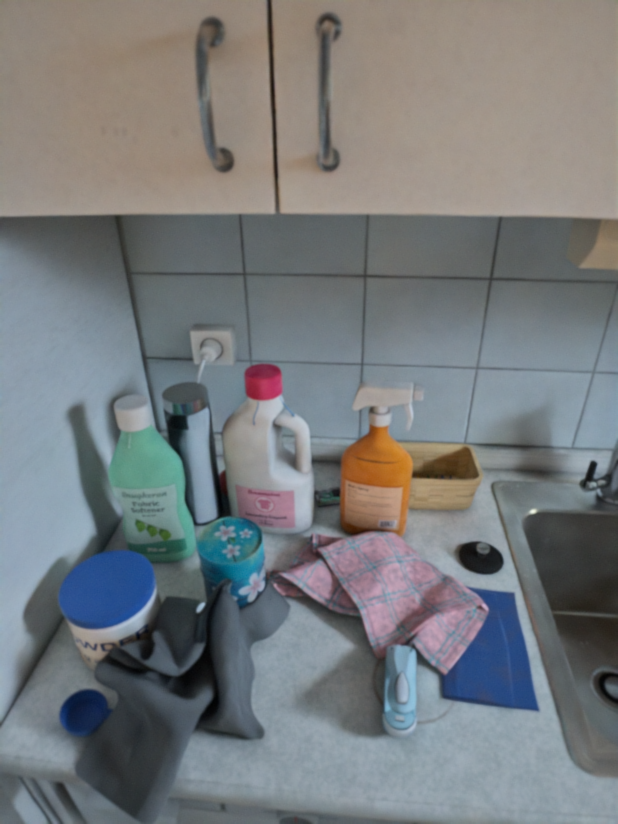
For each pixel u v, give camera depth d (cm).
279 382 74.0
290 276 85.9
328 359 93.0
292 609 72.5
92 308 76.8
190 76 42.7
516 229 78.7
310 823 59.6
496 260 81.3
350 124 43.5
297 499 81.3
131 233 84.8
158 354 95.8
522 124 42.2
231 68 42.2
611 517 88.4
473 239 80.1
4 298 57.4
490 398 93.8
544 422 95.2
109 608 60.1
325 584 73.3
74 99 44.4
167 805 63.0
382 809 51.5
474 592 73.9
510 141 42.9
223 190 47.2
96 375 78.9
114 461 71.3
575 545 92.0
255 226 82.3
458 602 70.1
